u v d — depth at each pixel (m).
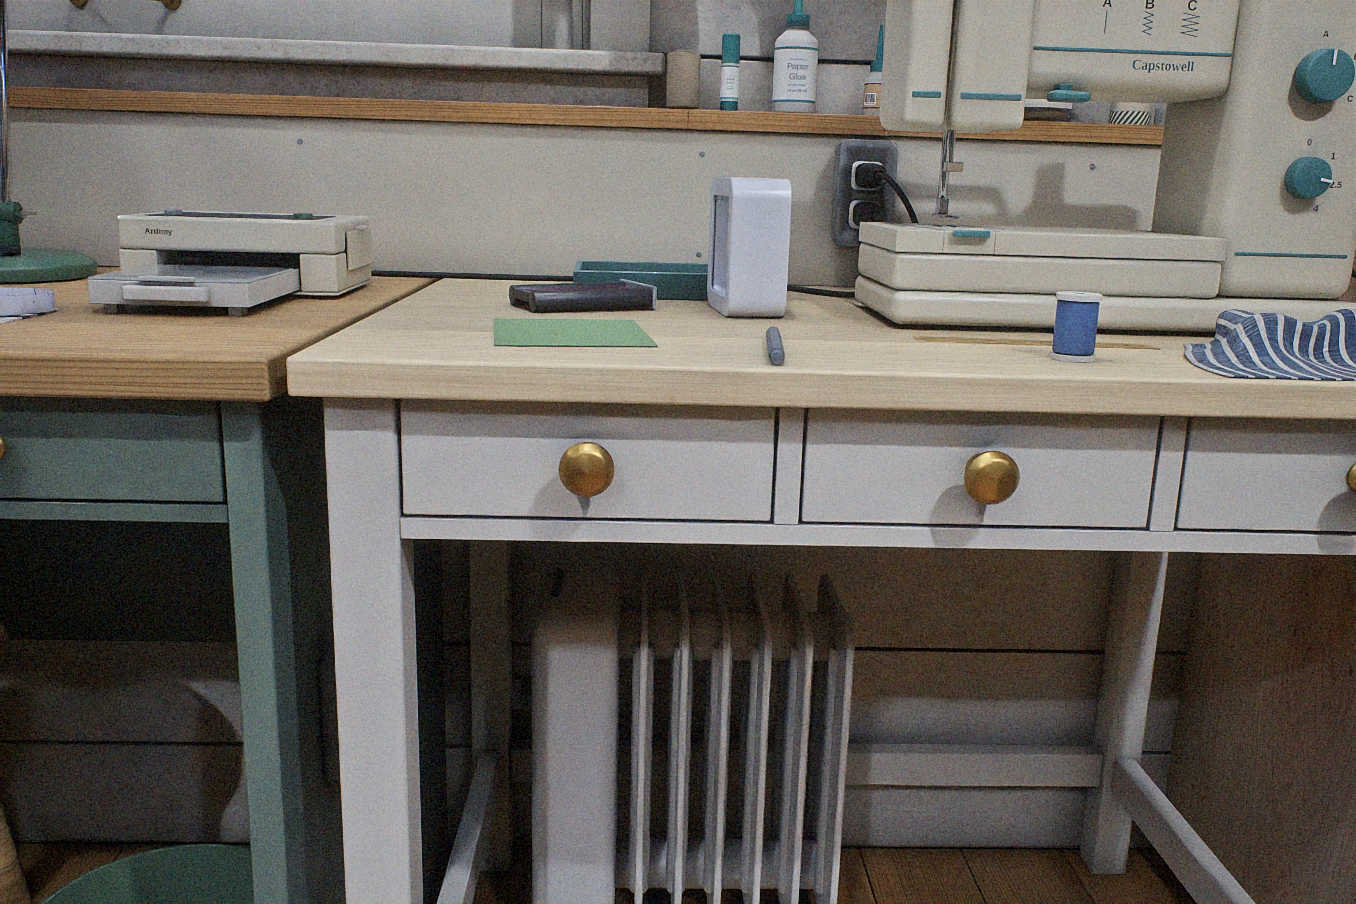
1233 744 1.322
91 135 1.174
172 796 1.441
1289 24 0.855
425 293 1.042
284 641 0.765
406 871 0.778
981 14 0.860
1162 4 0.868
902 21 0.888
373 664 0.741
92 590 1.320
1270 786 1.244
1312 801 1.166
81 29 1.245
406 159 1.191
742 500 0.726
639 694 1.102
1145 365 0.744
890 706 1.448
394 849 0.773
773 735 1.451
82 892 0.944
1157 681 1.453
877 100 1.215
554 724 1.109
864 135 1.203
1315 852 1.159
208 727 1.420
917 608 1.417
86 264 1.075
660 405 0.710
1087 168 1.219
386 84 1.237
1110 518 0.738
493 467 0.715
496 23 1.259
